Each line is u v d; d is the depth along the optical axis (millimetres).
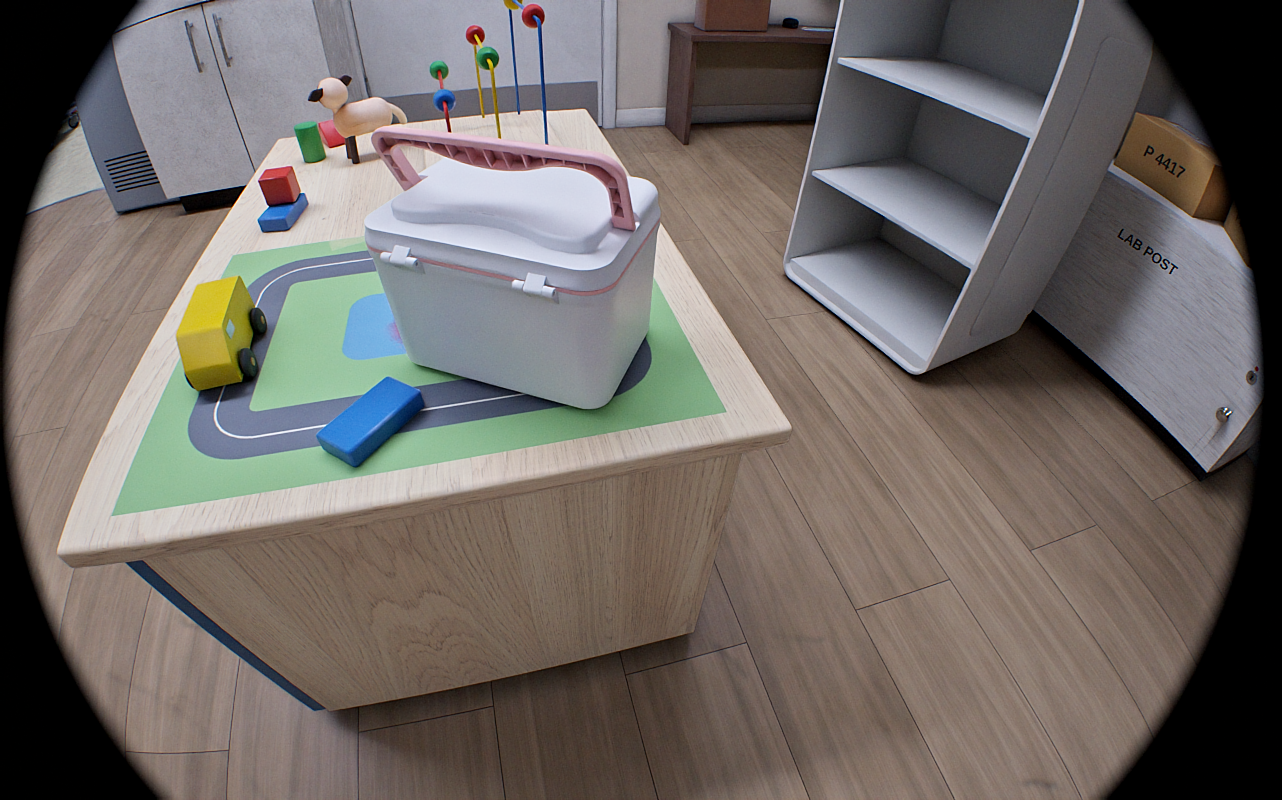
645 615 699
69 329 1321
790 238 1478
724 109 2535
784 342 1341
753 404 474
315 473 406
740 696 750
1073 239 1226
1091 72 783
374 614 531
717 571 893
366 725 700
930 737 704
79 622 749
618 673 771
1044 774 653
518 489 417
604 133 2406
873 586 877
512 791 654
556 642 689
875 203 1222
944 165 1369
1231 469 1057
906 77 1062
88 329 1321
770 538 940
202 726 672
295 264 625
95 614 766
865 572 895
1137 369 1118
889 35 1179
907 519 973
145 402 454
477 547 493
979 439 1120
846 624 829
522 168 371
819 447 1095
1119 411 1194
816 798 653
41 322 1346
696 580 664
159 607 793
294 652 549
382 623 548
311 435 433
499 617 600
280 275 607
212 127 1625
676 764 684
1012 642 801
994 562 907
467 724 711
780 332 1370
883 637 813
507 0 794
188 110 1564
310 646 548
